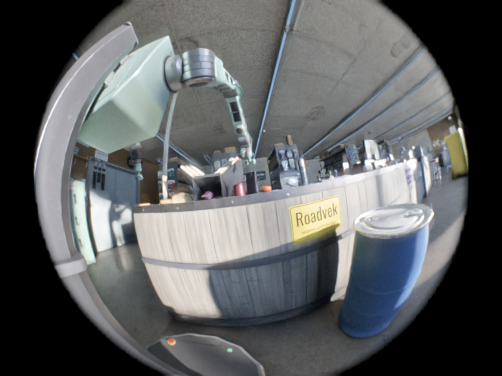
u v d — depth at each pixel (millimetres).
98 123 109
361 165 1034
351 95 1713
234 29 675
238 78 1441
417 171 847
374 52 538
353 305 234
